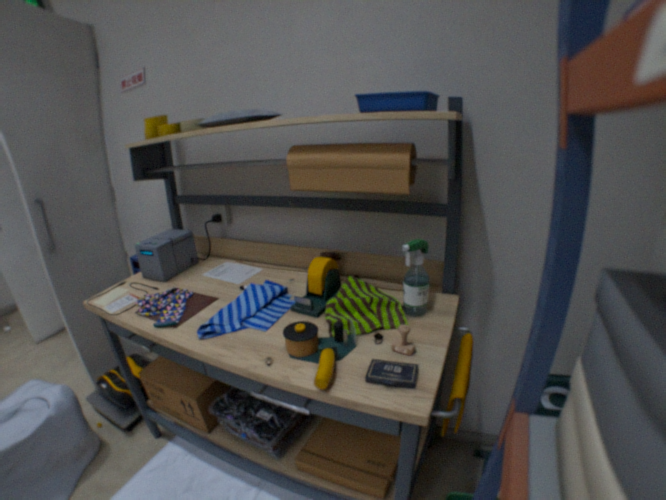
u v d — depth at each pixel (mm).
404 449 741
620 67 146
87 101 1499
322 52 1053
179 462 1312
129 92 1472
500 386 1221
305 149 967
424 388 704
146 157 1316
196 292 1193
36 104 1260
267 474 1094
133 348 1995
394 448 1094
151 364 1365
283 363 813
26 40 1203
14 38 1172
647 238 827
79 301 1608
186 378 1290
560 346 1067
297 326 847
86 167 1577
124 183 1712
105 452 1306
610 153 803
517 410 397
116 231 1835
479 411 1300
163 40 1281
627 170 796
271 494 1190
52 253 1434
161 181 1572
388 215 1173
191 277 1321
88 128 1542
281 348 871
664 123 716
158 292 1201
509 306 1104
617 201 838
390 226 1184
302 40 1062
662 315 197
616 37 151
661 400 155
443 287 1097
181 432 1265
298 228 1339
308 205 1209
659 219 795
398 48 956
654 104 134
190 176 1478
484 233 1060
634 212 823
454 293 1173
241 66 1186
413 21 904
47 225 1356
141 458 1304
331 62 1055
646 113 725
